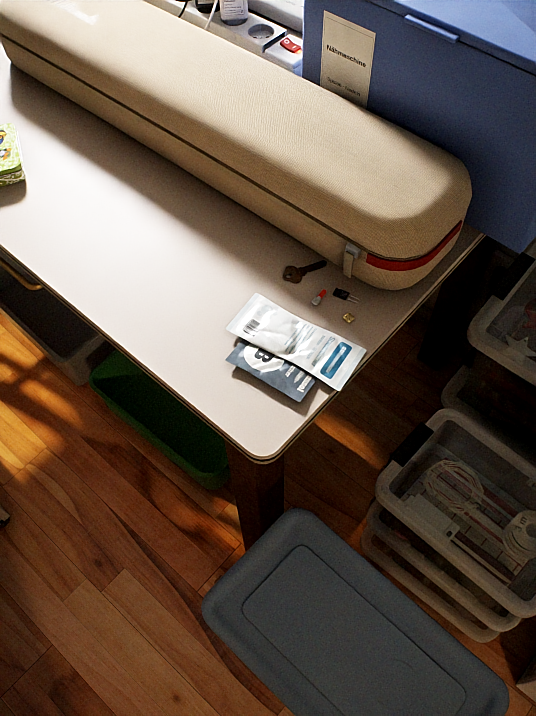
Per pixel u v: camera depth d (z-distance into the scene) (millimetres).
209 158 741
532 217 684
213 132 713
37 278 732
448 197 646
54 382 1511
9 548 1304
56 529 1324
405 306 697
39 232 765
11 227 770
